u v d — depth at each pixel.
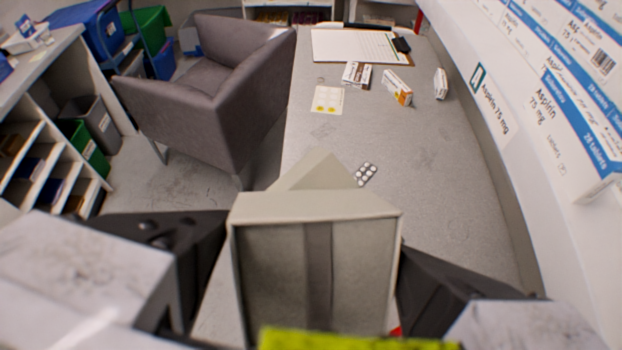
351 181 0.134
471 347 0.053
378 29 0.923
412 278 0.093
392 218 0.098
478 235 0.492
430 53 0.853
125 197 1.553
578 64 0.189
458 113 0.685
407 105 0.690
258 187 1.620
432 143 0.620
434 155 0.600
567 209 0.153
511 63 0.256
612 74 0.154
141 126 1.348
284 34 1.258
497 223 0.506
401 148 0.609
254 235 0.094
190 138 1.191
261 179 1.652
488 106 0.238
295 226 0.095
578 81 0.192
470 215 0.516
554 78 0.170
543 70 0.237
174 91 1.009
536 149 0.177
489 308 0.057
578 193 0.148
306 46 0.841
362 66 0.746
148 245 0.057
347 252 0.099
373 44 0.855
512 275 0.443
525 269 0.433
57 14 1.273
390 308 0.105
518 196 0.194
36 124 0.986
